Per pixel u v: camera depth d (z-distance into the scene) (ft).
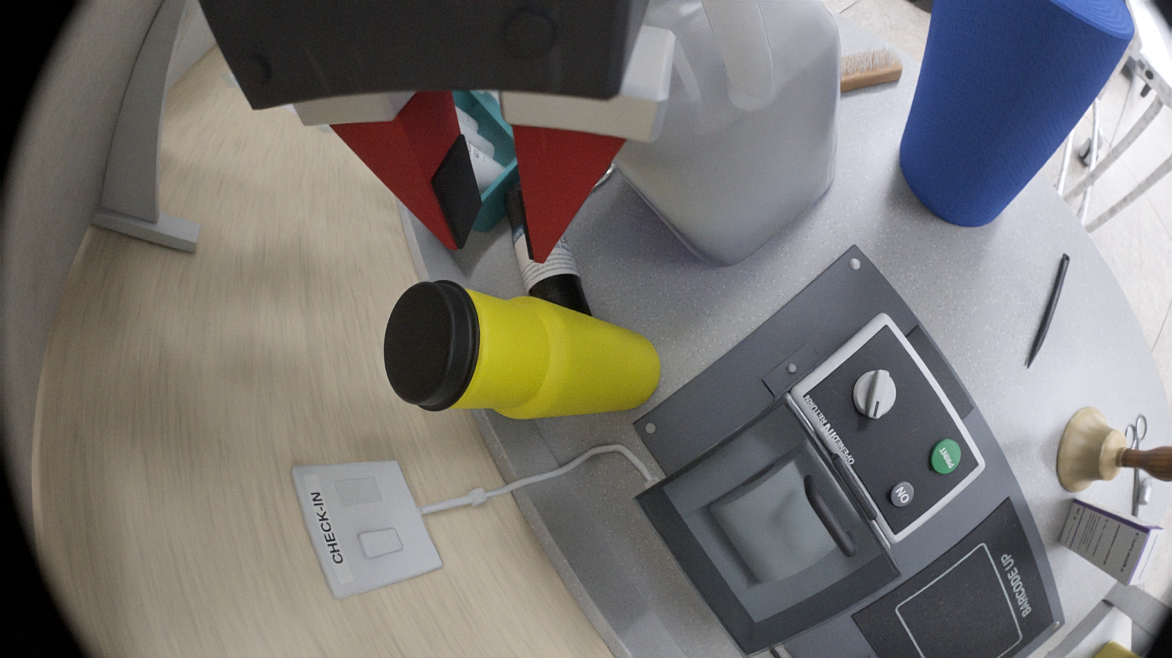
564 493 1.178
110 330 0.283
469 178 0.359
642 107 0.189
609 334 0.879
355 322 1.003
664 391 1.153
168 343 0.425
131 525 0.188
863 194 0.965
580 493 1.216
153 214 0.417
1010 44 0.258
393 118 0.212
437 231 0.356
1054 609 0.370
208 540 0.319
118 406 0.259
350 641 0.417
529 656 0.676
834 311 0.952
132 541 0.174
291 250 0.910
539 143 0.238
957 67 0.416
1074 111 0.247
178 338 0.454
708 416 1.063
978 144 0.505
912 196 0.891
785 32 0.482
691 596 0.992
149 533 0.215
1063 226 0.608
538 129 0.226
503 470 1.088
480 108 1.809
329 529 0.534
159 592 0.170
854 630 0.731
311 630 0.374
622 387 0.908
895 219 0.912
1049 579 0.431
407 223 1.532
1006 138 0.426
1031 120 0.340
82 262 0.224
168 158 0.532
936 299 0.832
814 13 0.468
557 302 1.165
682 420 1.094
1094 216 1.915
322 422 0.712
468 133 1.504
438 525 0.795
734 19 0.381
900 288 0.887
